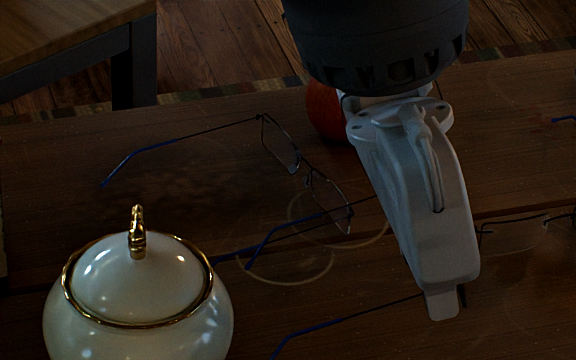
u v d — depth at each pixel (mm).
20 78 1458
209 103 1276
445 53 886
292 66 2710
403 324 1082
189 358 939
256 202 1179
